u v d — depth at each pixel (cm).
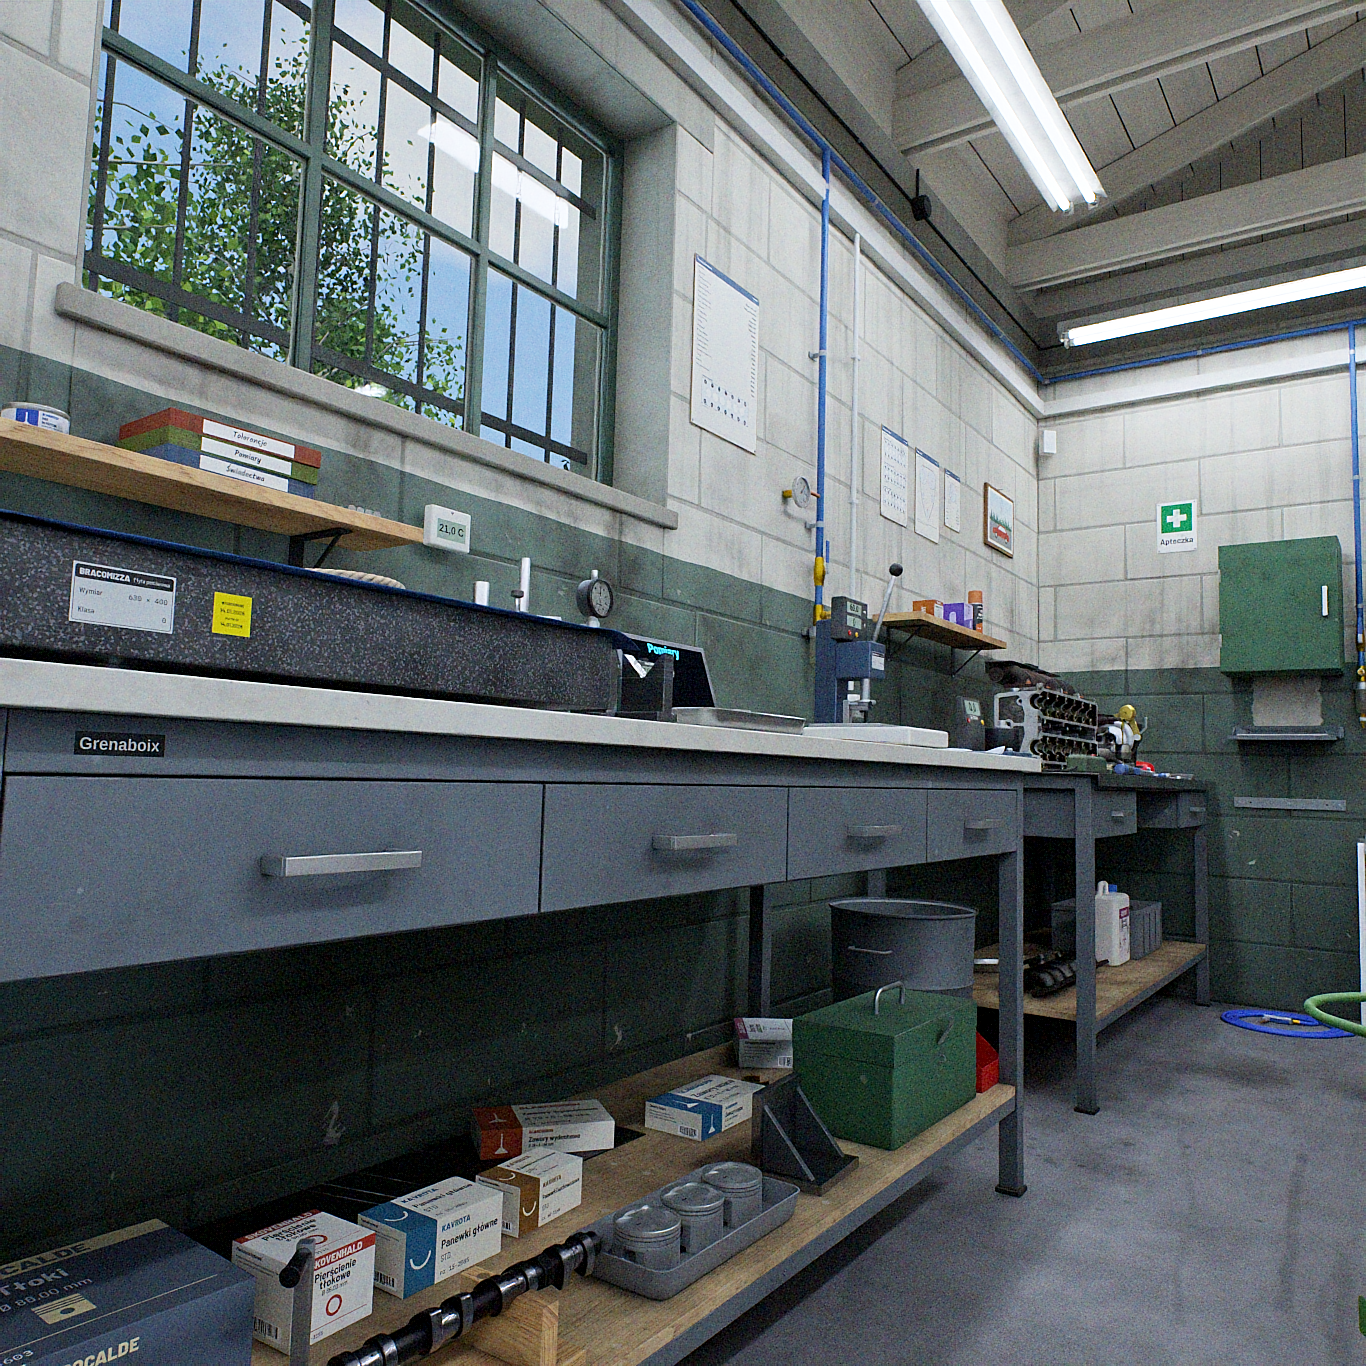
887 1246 192.0
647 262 253.9
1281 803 414.2
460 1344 111.3
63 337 136.6
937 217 389.1
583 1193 156.7
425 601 94.3
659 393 248.1
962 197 417.8
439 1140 184.0
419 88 218.9
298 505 144.8
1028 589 466.8
